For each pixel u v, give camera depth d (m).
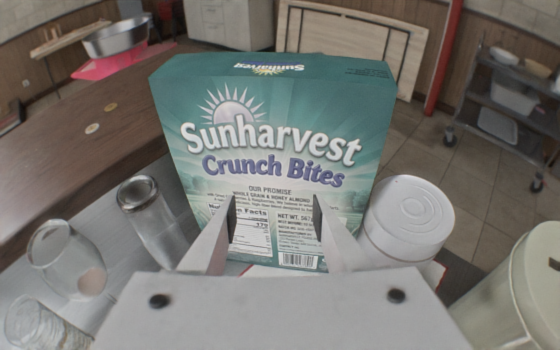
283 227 0.326
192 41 4.088
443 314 0.068
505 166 1.911
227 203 0.187
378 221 0.288
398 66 2.471
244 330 0.067
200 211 0.328
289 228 0.326
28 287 0.265
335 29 2.713
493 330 0.205
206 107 0.222
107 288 0.363
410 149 2.040
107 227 0.356
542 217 1.511
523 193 1.688
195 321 0.068
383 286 0.084
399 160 1.946
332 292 0.082
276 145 0.241
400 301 0.074
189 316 0.070
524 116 1.491
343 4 2.530
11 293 0.242
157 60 0.568
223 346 0.061
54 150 0.334
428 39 2.184
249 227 0.336
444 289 0.369
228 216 0.173
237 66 0.210
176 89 0.212
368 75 0.199
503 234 1.441
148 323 0.065
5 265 0.220
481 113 1.966
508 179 1.800
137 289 0.078
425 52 2.279
